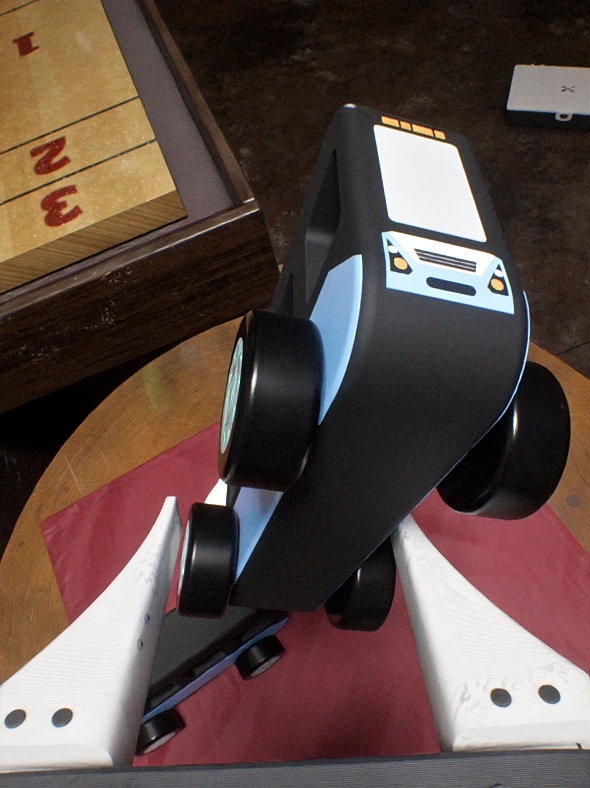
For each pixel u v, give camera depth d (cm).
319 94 225.9
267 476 11.5
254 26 256.7
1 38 135.9
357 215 11.7
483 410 11.4
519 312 11.1
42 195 104.7
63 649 14.2
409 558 16.6
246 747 43.1
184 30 265.4
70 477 56.7
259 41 250.4
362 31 241.0
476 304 10.9
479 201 13.0
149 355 152.8
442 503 49.2
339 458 12.8
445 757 11.0
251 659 42.4
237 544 19.7
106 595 15.9
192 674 41.2
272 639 43.6
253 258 94.9
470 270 11.3
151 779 10.9
